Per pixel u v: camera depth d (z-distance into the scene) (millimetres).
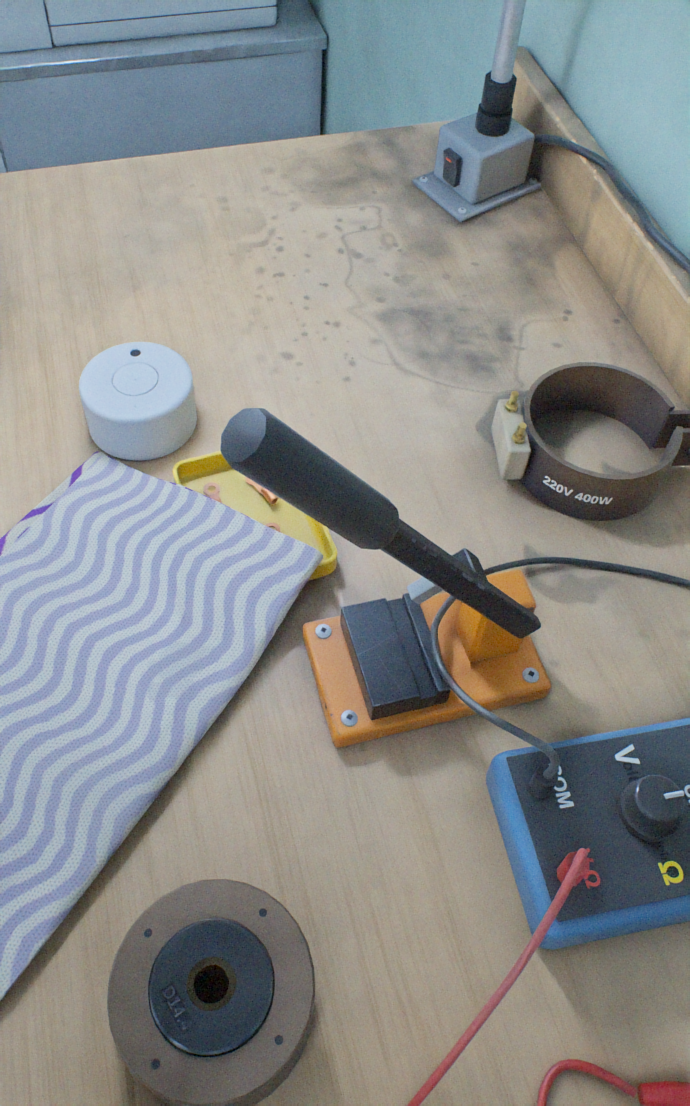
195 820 456
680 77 609
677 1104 383
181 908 393
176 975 376
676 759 448
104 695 489
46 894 425
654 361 660
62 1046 397
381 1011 409
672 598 542
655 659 518
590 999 415
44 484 575
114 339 653
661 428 592
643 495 564
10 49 1317
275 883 440
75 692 490
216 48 1353
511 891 441
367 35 1213
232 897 397
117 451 583
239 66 1387
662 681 510
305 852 449
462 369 648
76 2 1292
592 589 544
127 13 1321
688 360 619
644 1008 414
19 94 1334
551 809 431
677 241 646
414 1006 411
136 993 374
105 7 1307
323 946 424
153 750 463
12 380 626
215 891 398
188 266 702
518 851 427
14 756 469
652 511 580
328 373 641
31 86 1330
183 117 1426
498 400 584
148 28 1344
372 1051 400
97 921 427
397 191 768
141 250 711
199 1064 360
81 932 424
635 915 408
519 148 735
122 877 439
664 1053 404
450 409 625
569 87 746
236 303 680
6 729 477
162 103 1400
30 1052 395
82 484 572
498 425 583
